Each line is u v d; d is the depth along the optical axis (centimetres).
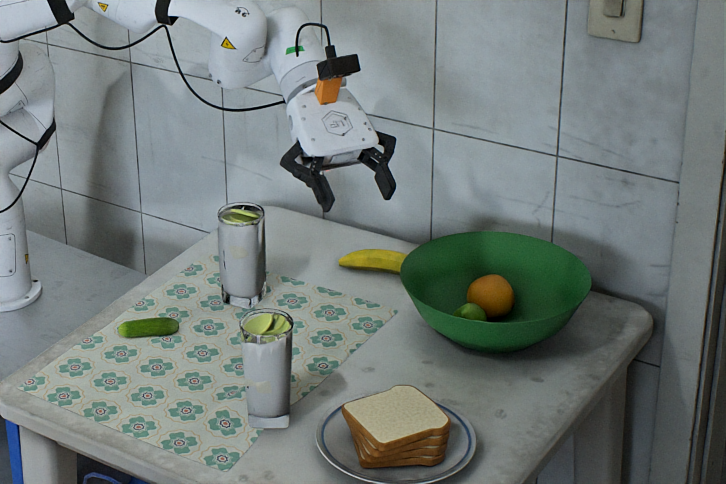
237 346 210.5
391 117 231.0
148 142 267.7
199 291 225.4
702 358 211.9
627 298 216.1
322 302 219.5
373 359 204.8
